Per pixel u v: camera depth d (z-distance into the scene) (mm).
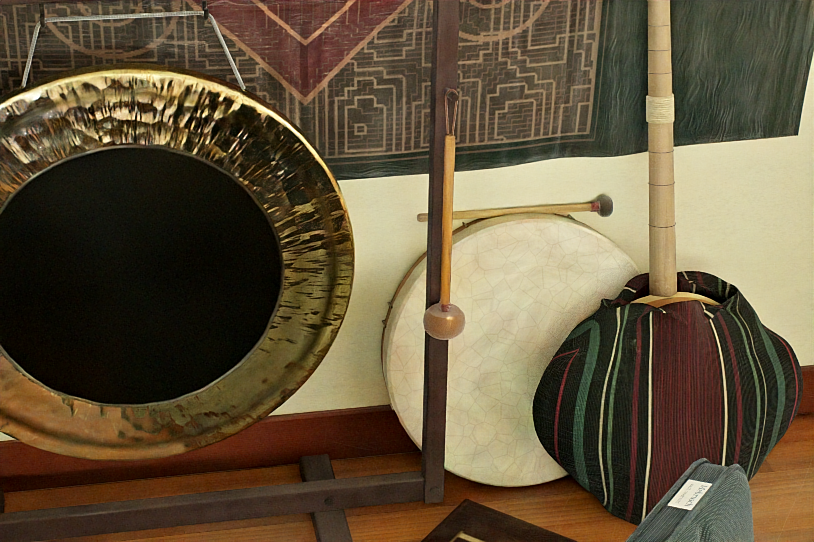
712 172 2486
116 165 2080
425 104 2325
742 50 2386
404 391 2429
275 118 2099
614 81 2367
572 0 2297
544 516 2460
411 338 2407
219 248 2168
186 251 2158
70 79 2018
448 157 2128
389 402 2565
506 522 2432
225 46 2048
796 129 2469
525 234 2394
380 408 2552
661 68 2300
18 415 2247
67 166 2070
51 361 2207
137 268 2157
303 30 2233
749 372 2373
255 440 2530
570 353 2363
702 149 2464
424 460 2401
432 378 2328
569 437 2368
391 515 2455
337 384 2530
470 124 2359
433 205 2198
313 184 2156
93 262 2140
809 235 2576
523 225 2389
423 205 2414
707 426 2366
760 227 2550
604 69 2357
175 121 2067
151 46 2208
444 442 2385
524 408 2477
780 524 2452
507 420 2478
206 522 2369
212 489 2507
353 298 2464
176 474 2530
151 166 2089
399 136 2336
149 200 2111
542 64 2334
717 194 2506
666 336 2333
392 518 2449
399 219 2416
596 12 2314
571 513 2468
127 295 2174
